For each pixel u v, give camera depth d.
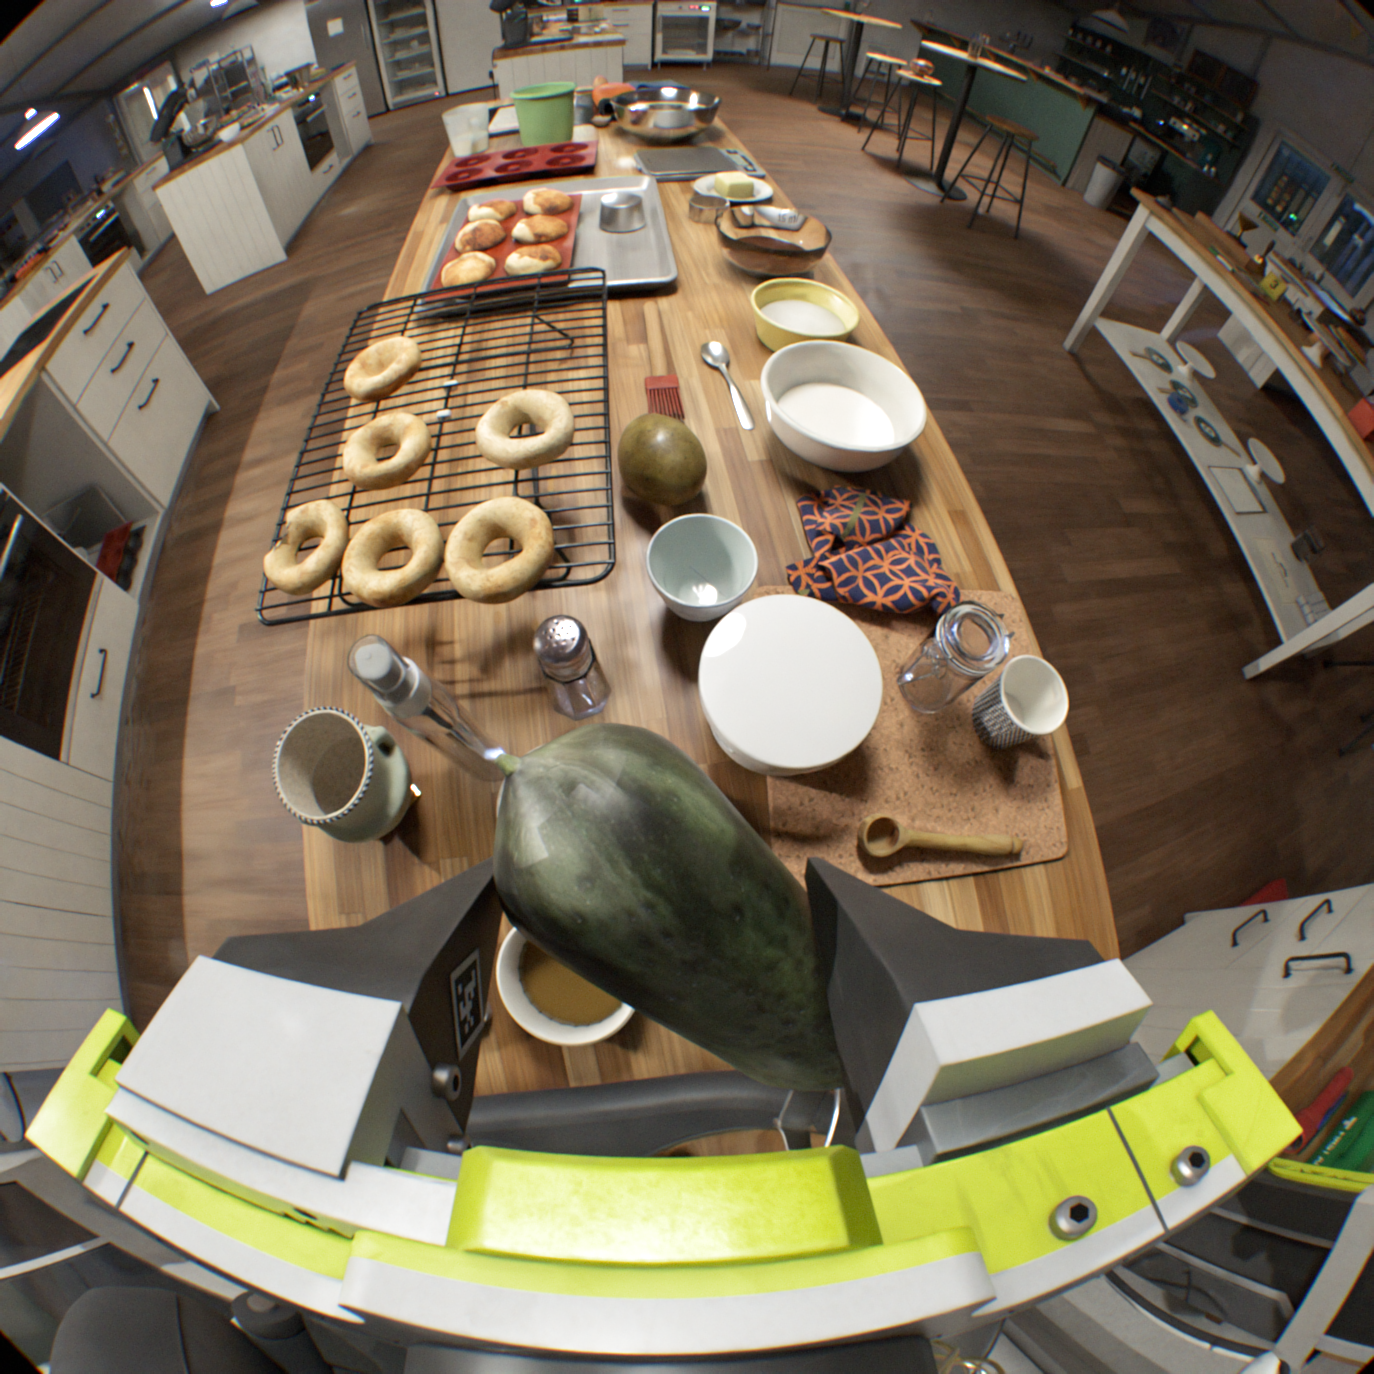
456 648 0.450
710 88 3.512
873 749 0.435
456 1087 0.071
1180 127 2.507
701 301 0.624
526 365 0.464
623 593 0.474
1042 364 2.036
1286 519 1.923
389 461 0.389
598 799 0.098
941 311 2.100
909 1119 0.064
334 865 0.384
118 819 1.182
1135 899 1.279
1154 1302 0.343
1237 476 1.643
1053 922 0.395
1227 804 1.384
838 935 0.104
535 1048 0.350
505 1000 0.321
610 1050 0.354
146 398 1.273
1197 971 0.831
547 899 0.094
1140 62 2.489
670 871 0.096
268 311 2.021
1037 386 1.968
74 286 0.863
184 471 1.628
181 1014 0.051
